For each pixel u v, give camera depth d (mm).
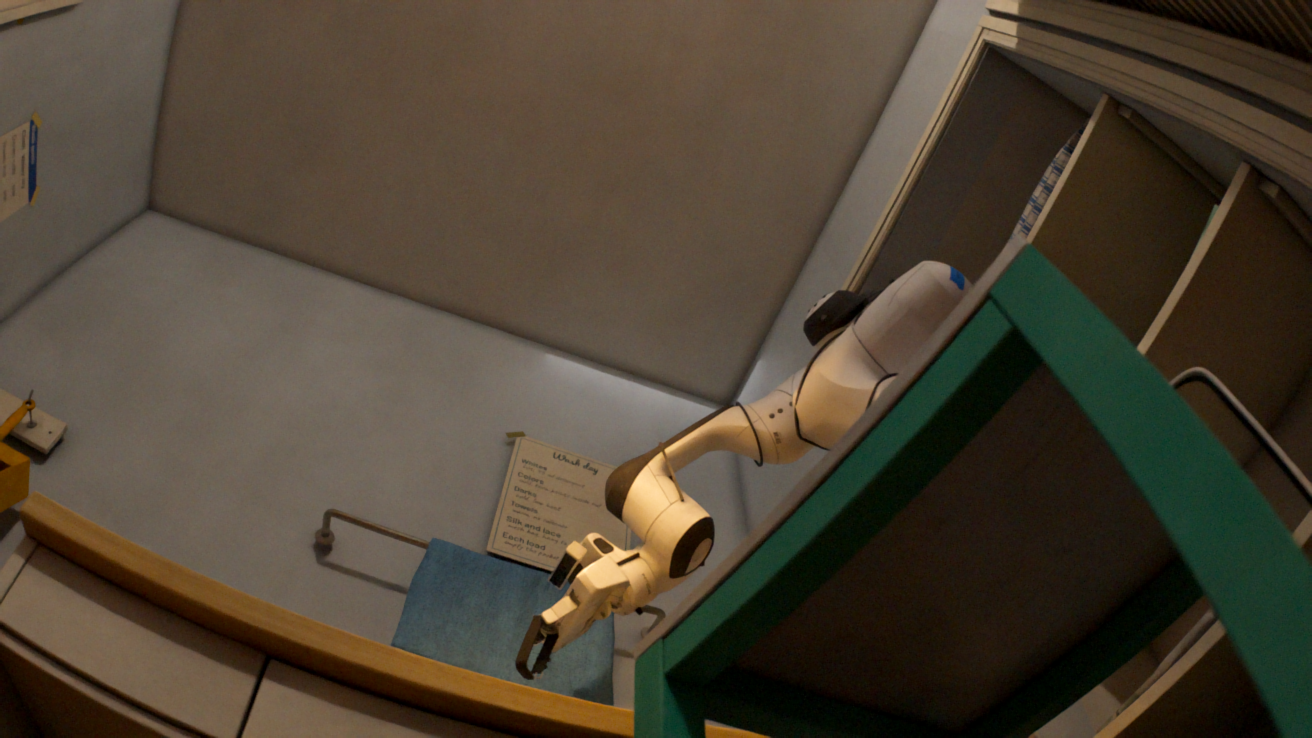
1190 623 902
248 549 1189
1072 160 1021
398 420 1663
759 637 478
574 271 2067
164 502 1167
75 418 1190
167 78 1687
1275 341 773
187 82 1702
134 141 1660
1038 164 1482
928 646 550
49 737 488
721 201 1964
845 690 578
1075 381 295
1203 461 214
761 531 482
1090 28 977
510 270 2062
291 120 1797
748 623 469
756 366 2183
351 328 1871
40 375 1213
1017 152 1470
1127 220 1061
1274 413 840
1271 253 702
